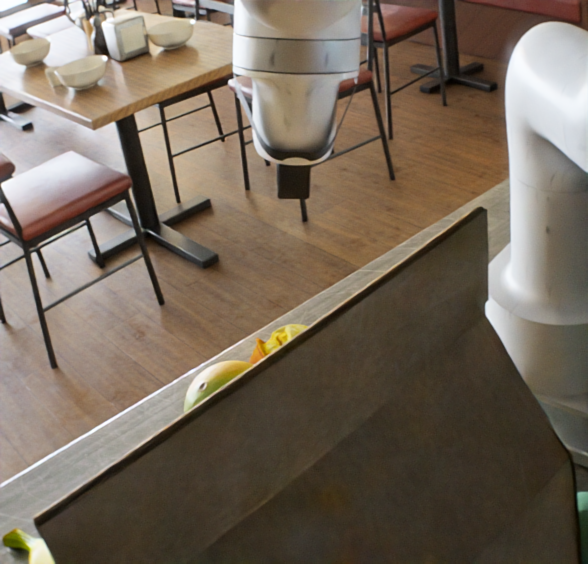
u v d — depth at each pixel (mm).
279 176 524
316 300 840
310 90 487
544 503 334
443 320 316
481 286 329
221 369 655
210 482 251
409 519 298
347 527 285
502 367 339
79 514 217
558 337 615
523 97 549
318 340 266
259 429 260
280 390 261
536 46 539
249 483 264
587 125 469
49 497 652
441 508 306
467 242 312
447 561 301
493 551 313
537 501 330
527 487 327
